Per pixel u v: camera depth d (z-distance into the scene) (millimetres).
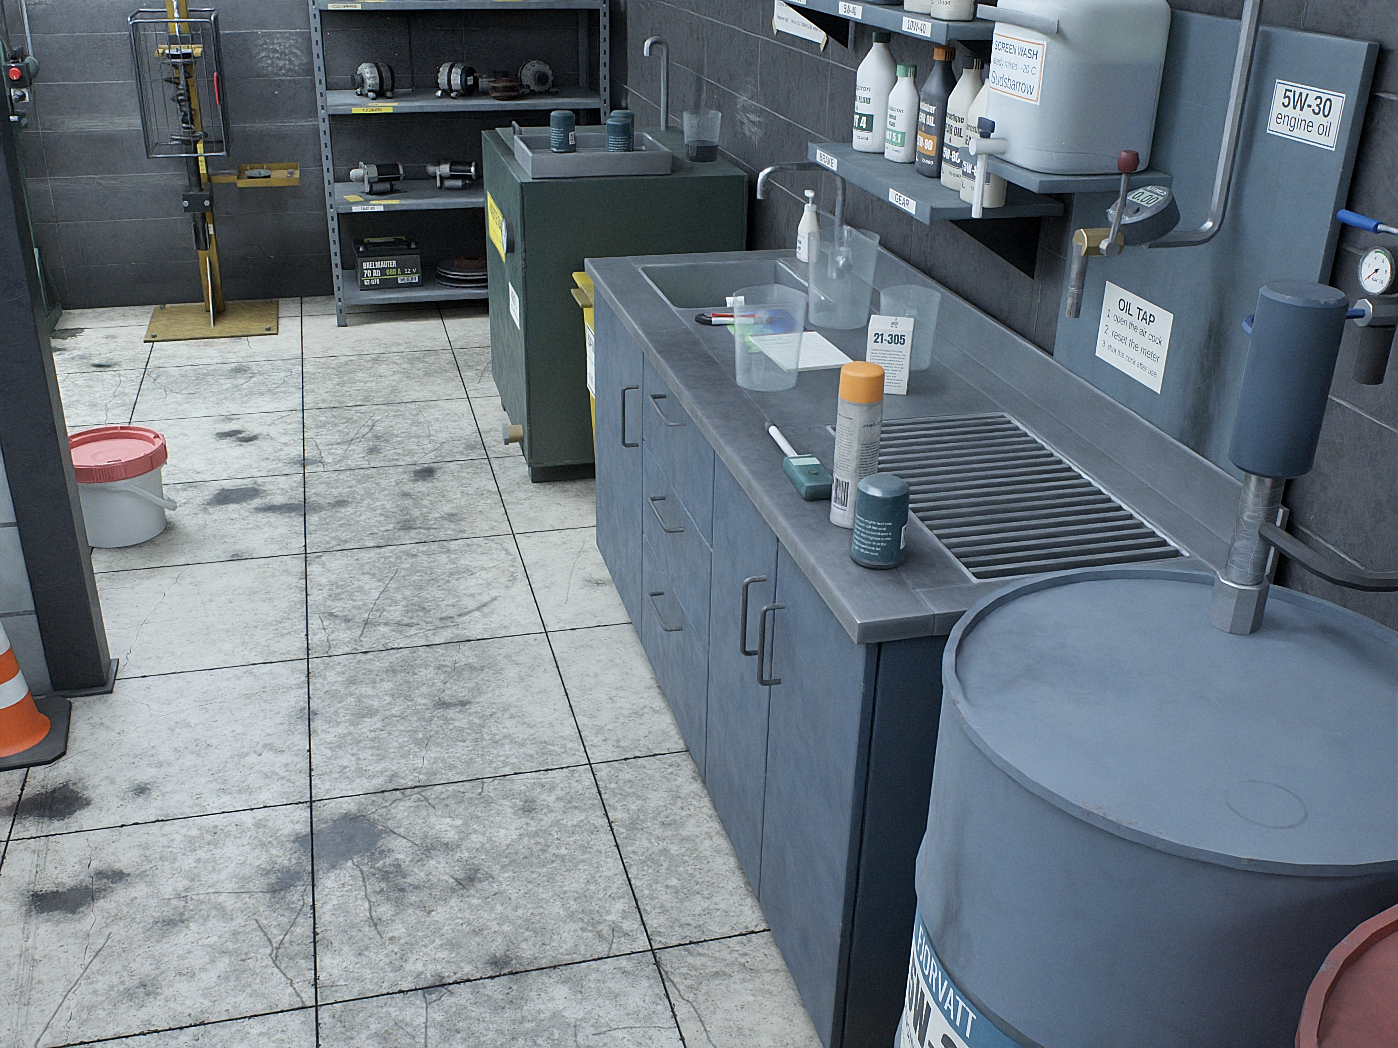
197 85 5628
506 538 4030
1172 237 1913
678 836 2794
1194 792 1288
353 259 6255
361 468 4480
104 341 5625
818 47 3547
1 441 2924
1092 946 1293
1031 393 2559
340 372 5330
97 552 3888
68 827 2769
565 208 3966
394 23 5871
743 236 4144
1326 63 1722
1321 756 1346
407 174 6156
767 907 2416
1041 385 2519
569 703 3242
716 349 2802
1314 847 1216
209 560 3859
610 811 2864
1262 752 1350
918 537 2018
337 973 2421
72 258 5933
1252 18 1802
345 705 3204
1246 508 1515
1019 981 1374
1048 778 1304
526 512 4197
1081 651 1523
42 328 2900
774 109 3936
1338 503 1827
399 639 3486
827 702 1993
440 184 5965
